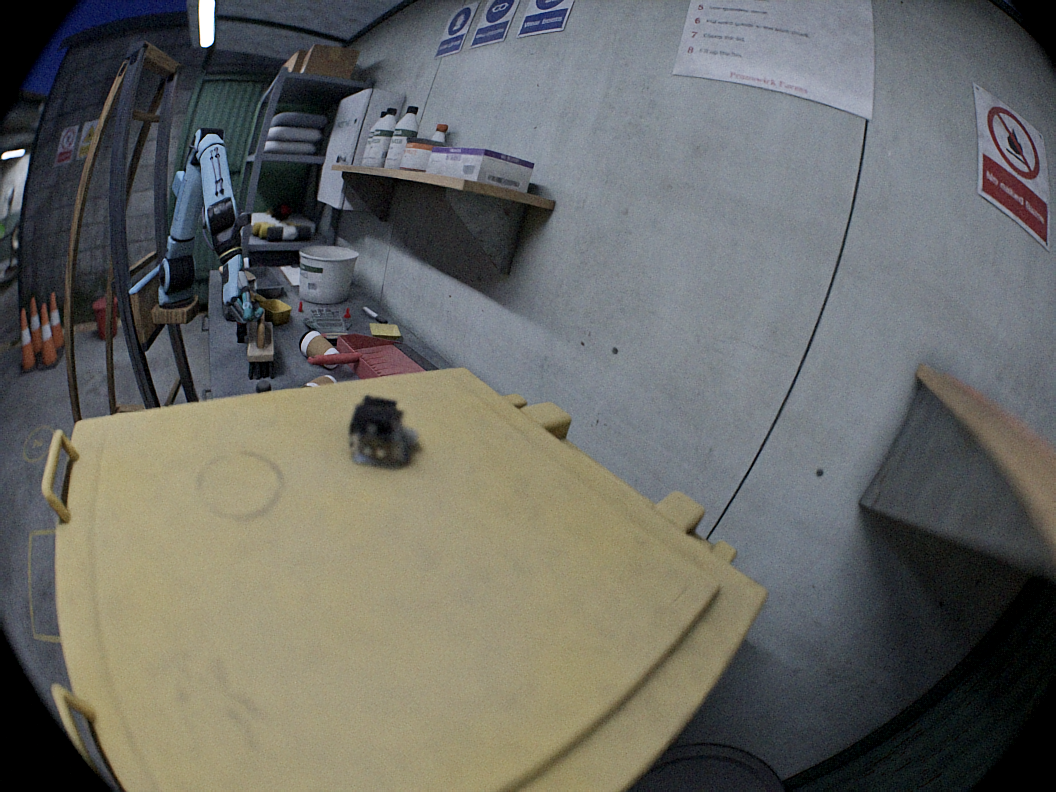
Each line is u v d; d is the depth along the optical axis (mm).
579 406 792
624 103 631
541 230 808
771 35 404
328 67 1210
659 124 594
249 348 713
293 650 189
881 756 242
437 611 269
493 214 779
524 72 783
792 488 520
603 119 668
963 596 270
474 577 311
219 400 415
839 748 363
